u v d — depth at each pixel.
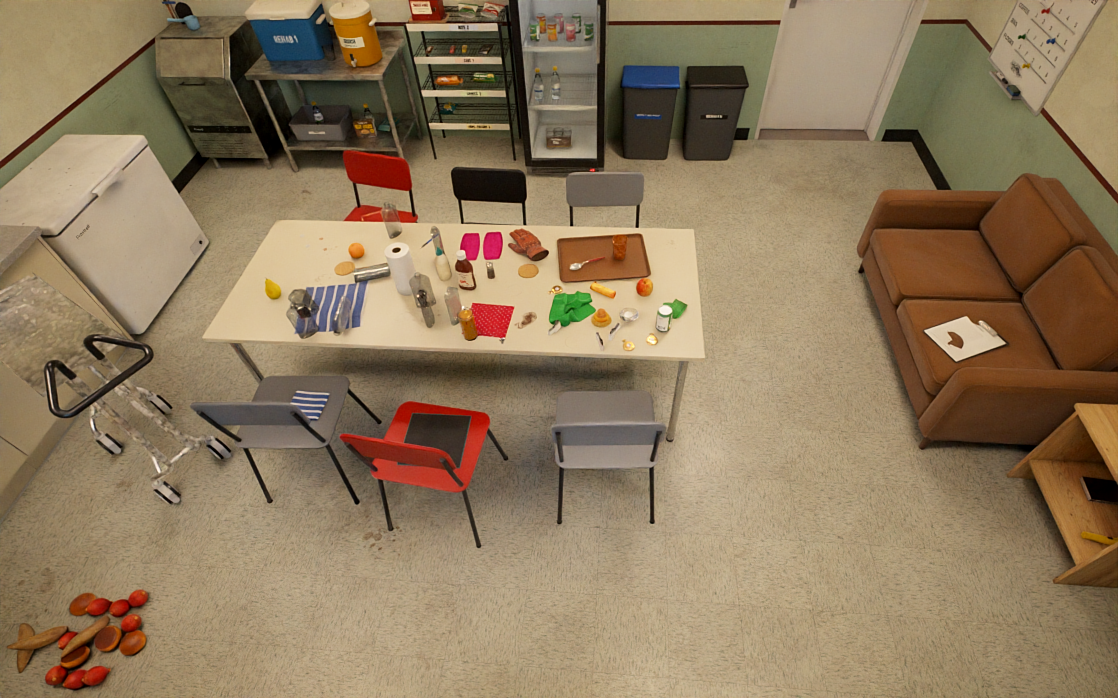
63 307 2.527
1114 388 2.454
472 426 2.613
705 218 4.217
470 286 2.725
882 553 2.640
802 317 3.571
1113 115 2.814
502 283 2.773
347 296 2.751
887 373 3.280
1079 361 2.594
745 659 2.385
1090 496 2.567
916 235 3.352
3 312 2.520
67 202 3.132
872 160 4.606
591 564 2.655
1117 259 2.702
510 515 2.819
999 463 2.903
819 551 2.656
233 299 2.768
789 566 2.618
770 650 2.403
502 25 4.336
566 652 2.425
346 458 3.052
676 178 4.544
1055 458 2.694
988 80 3.794
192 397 3.343
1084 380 2.473
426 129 5.028
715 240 4.058
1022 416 2.608
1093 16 2.933
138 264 3.565
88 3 3.813
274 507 2.889
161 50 4.232
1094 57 2.943
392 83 4.742
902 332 3.098
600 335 2.542
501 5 4.169
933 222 3.402
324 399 2.723
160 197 3.714
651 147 4.627
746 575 2.599
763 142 4.825
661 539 2.717
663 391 3.255
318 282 2.823
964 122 4.042
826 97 4.702
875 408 3.135
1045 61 3.261
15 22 3.363
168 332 3.678
